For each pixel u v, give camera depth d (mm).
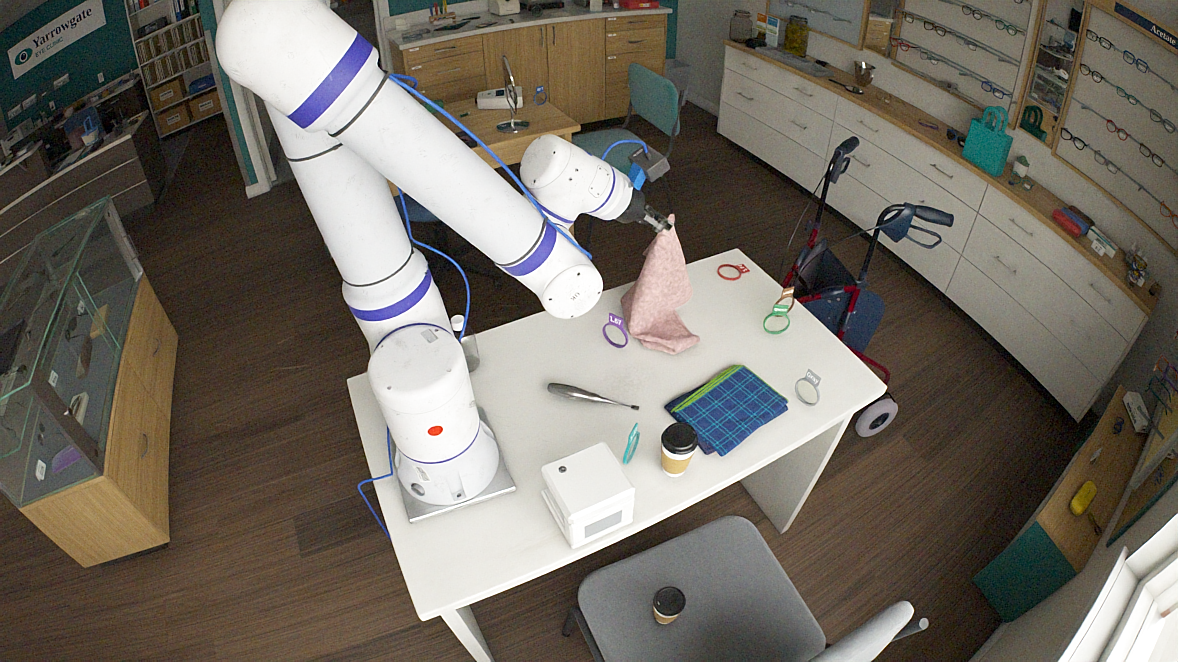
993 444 1883
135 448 1511
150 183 3405
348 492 1838
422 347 866
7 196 2526
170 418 1922
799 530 1708
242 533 1683
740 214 3096
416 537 941
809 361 1237
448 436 883
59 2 3092
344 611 1514
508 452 1078
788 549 1661
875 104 2461
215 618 1430
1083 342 1695
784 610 1094
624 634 1080
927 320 2441
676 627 1080
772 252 2828
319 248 2945
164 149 4630
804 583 1569
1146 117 1230
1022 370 2136
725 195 3253
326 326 2468
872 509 1739
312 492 1830
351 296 888
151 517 1452
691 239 2908
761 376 1208
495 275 2570
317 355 2331
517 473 1043
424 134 621
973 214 2112
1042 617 996
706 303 1386
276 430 2027
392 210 830
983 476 1779
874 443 1942
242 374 2248
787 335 1300
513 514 980
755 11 3326
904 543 1627
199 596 1479
